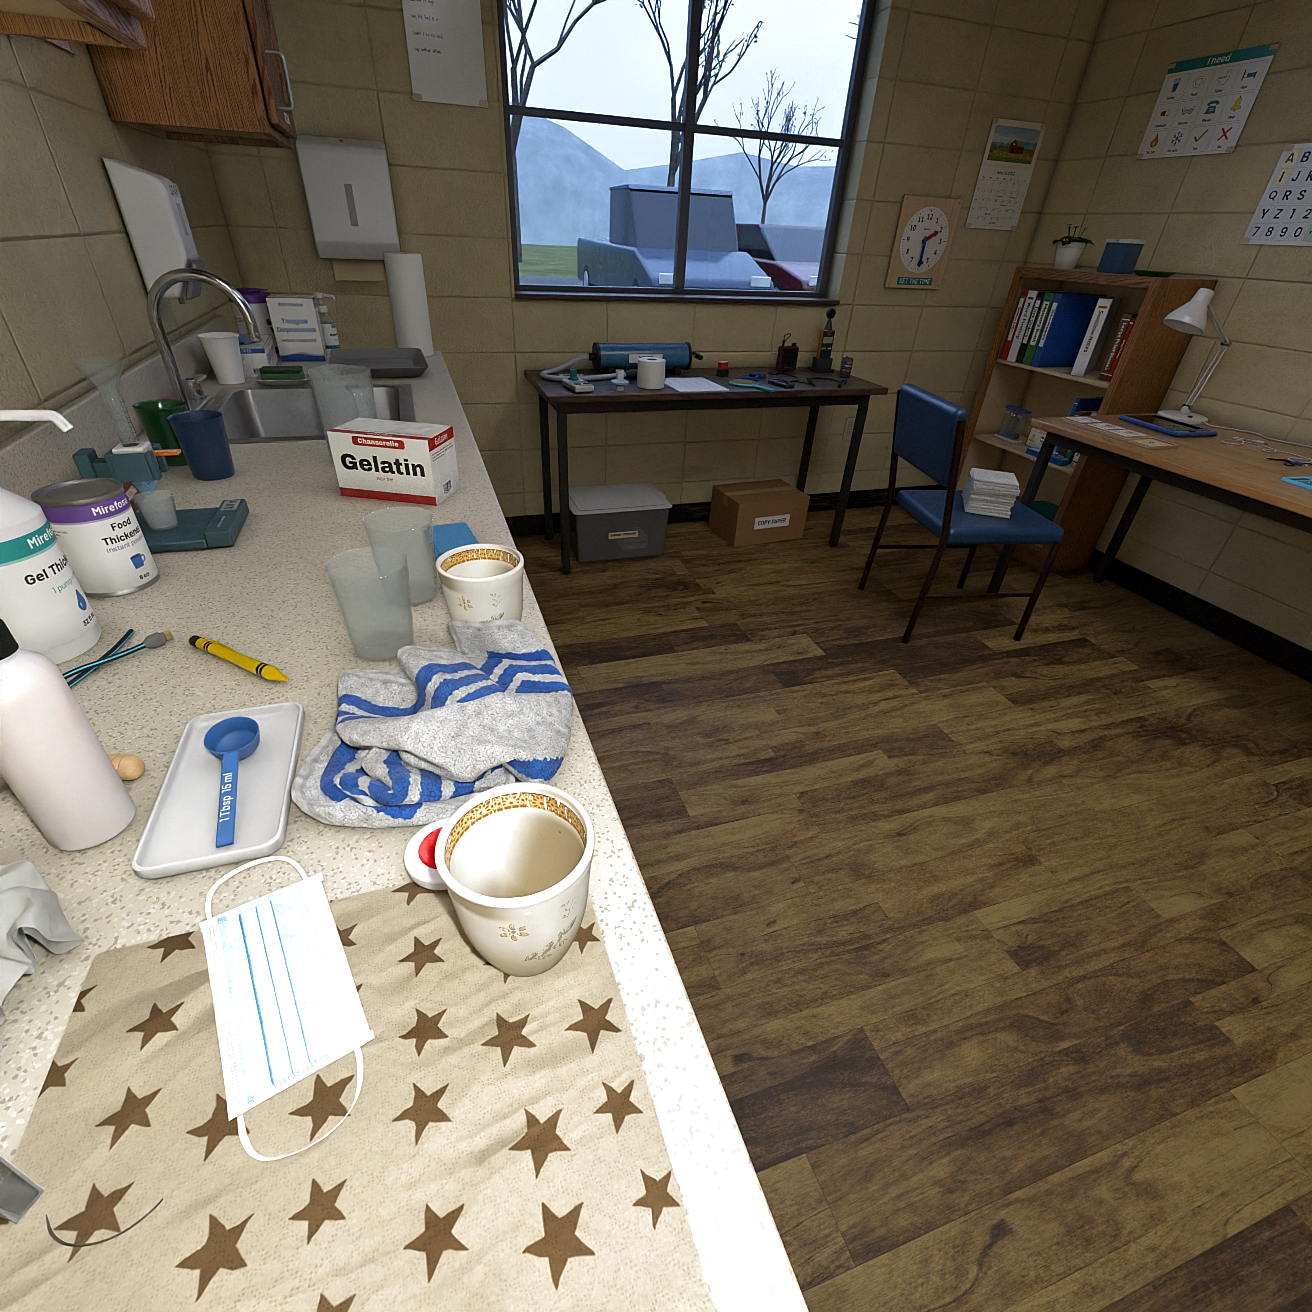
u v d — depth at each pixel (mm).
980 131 2861
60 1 564
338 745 523
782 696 2184
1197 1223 1042
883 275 3073
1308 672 2409
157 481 1044
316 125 2189
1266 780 1939
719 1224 295
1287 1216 1055
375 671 630
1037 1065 1233
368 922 412
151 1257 276
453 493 1063
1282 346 2351
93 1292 267
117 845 453
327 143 2154
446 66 2207
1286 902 1572
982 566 3144
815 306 3051
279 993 370
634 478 3233
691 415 3149
